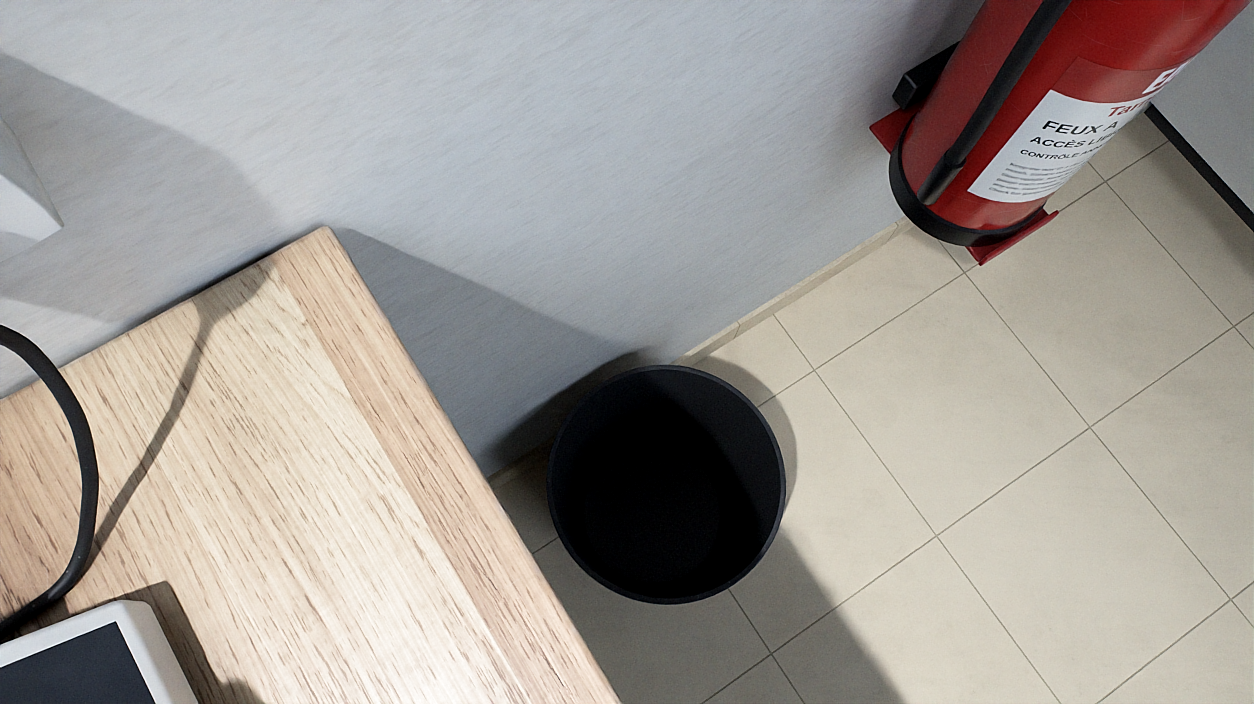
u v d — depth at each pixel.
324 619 0.455
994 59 0.714
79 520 0.444
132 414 0.482
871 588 1.368
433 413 0.487
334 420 0.484
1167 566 1.391
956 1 0.806
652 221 0.831
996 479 1.422
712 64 0.638
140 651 0.414
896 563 1.379
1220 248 1.548
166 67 0.368
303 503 0.471
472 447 1.137
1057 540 1.397
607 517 1.382
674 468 1.407
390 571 0.463
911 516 1.401
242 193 0.462
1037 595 1.373
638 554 1.368
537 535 1.375
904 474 1.419
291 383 0.489
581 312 0.934
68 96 0.354
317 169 0.480
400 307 0.679
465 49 0.467
